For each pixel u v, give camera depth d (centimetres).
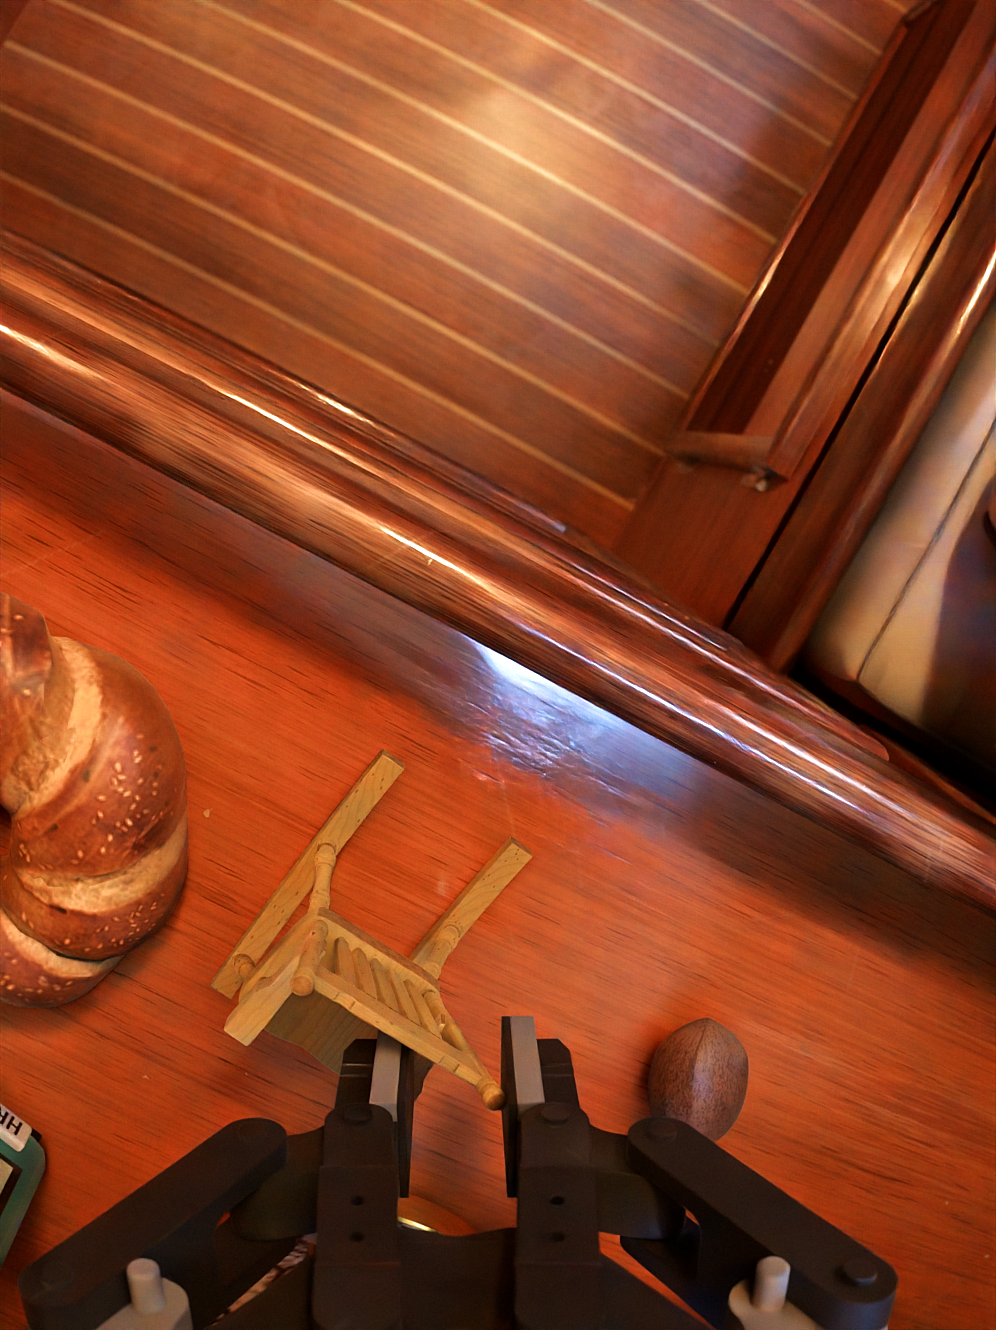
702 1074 28.4
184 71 101.8
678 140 106.5
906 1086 32.0
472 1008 30.3
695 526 89.6
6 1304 31.8
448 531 24.4
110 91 101.6
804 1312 15.0
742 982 30.7
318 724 28.4
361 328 108.6
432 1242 16.1
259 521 23.7
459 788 29.0
